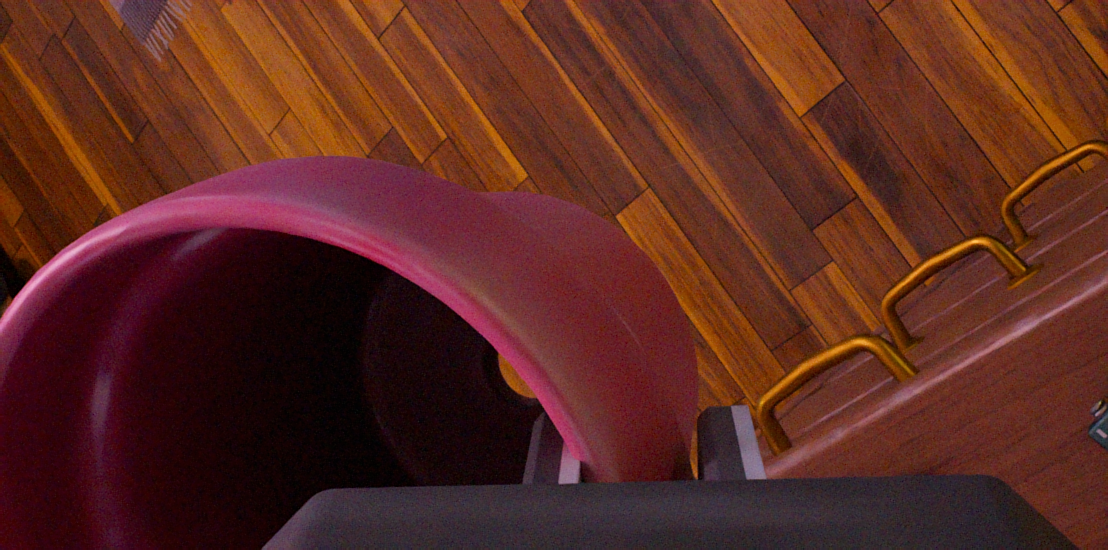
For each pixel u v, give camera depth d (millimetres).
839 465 611
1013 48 1405
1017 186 983
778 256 1656
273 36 2037
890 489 191
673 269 1754
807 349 1677
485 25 1796
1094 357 525
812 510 187
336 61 1978
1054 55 1384
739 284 1703
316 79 2015
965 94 1451
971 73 1440
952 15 1430
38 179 2533
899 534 181
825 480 195
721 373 1767
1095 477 541
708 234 1704
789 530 183
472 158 1890
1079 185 1171
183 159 2263
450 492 197
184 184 2284
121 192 2396
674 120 1676
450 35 1837
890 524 183
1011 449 558
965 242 814
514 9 1760
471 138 1878
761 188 1637
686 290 1754
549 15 1731
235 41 2089
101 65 2304
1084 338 524
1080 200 1035
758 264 1677
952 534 180
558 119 1779
